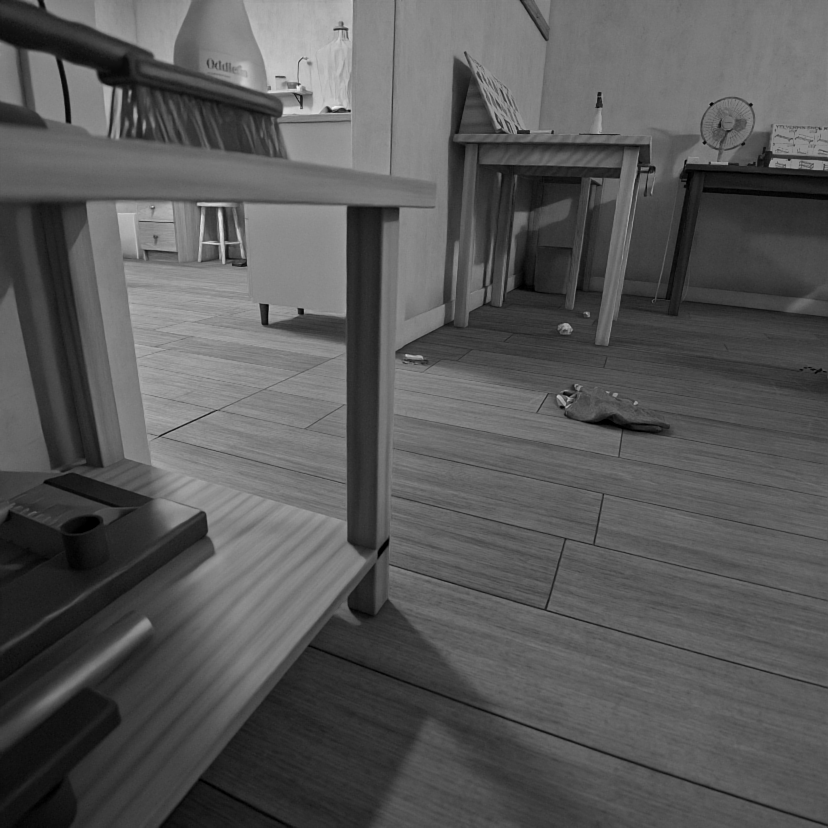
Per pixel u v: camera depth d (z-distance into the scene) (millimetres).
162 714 415
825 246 3000
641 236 3364
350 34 3646
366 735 516
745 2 2781
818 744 514
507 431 1248
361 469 604
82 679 414
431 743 511
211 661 467
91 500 696
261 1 3805
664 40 2984
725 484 1041
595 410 1317
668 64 3015
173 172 240
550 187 3479
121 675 447
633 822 444
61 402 795
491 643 636
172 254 4164
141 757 380
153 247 4153
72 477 754
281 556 614
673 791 470
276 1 3764
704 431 1298
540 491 988
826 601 720
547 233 3577
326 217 1914
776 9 2739
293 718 530
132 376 886
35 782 305
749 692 575
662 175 3211
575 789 471
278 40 3852
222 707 424
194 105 365
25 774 305
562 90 3270
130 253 4351
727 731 529
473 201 2108
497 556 798
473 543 827
